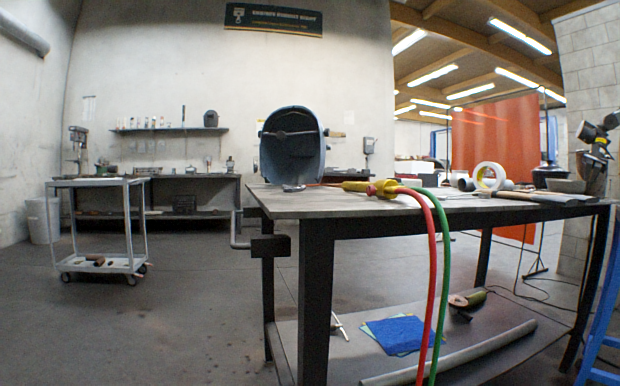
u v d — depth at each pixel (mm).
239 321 1610
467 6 4953
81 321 1330
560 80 7207
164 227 4320
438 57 8127
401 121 16915
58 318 1292
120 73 3939
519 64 6523
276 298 1968
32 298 1433
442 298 399
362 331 1116
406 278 2343
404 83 10602
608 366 749
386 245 3511
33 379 749
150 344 1258
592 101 1650
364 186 618
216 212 4065
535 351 792
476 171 876
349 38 4834
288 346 1008
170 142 4292
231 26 4308
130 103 4050
